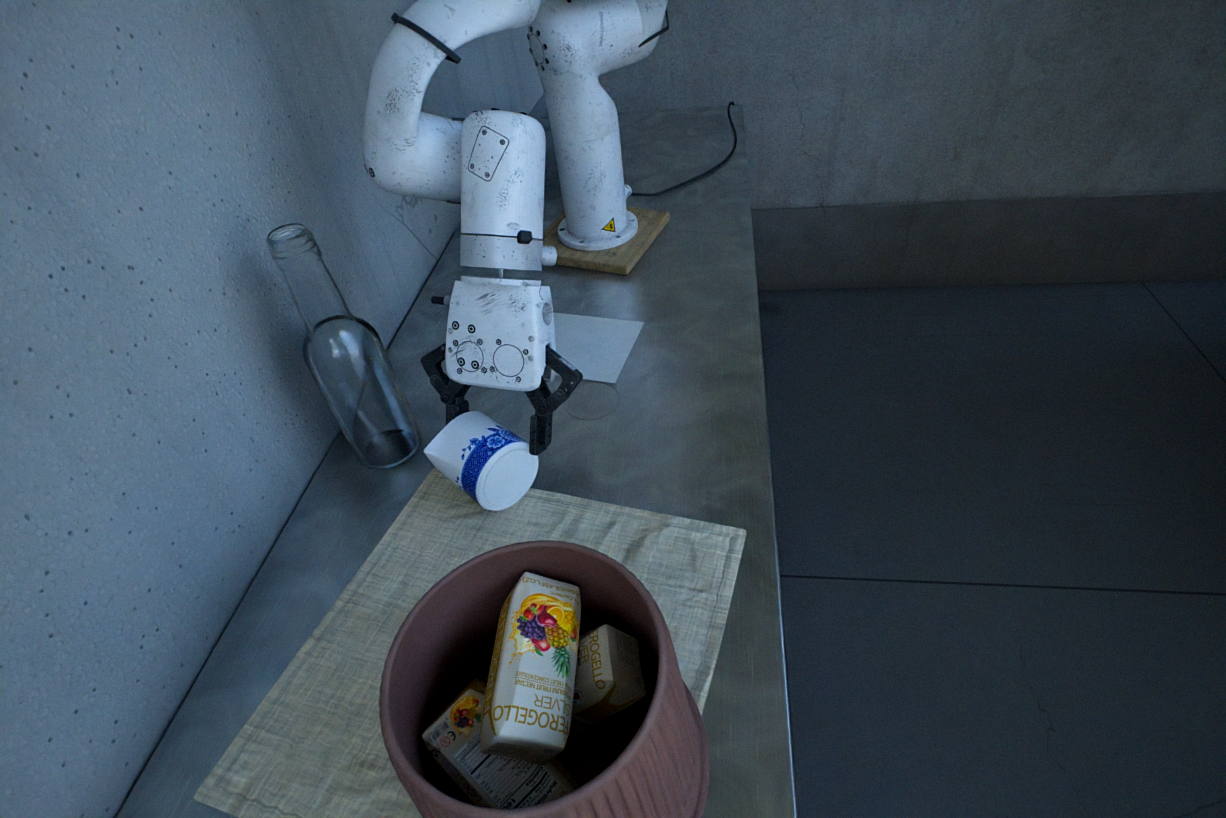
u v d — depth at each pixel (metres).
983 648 1.391
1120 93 1.861
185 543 0.552
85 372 0.463
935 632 1.427
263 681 0.549
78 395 0.458
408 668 0.379
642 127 1.359
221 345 0.591
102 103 0.475
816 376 2.065
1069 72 1.840
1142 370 1.934
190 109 0.554
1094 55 1.804
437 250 1.050
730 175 1.153
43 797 0.437
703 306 0.874
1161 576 1.465
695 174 1.170
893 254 2.274
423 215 0.998
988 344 2.089
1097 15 1.740
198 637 0.567
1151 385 1.887
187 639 0.556
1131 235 2.130
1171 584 1.449
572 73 0.815
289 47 0.682
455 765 0.376
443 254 1.053
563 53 0.798
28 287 0.424
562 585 0.416
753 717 0.487
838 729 1.305
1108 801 1.170
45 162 0.435
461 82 1.144
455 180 0.608
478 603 0.428
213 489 0.583
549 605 0.400
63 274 0.447
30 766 0.429
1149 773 1.194
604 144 0.891
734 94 1.983
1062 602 1.446
